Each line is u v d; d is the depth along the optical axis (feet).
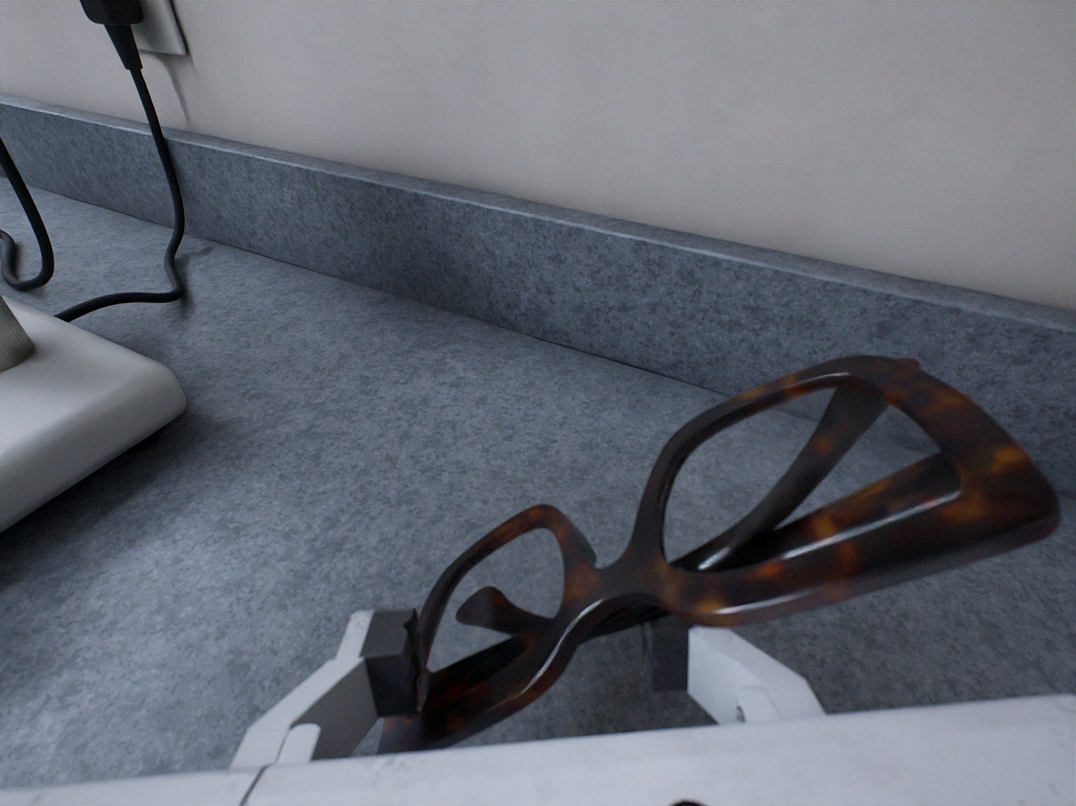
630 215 1.019
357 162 1.250
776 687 0.357
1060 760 0.277
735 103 0.843
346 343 1.190
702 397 1.054
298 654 0.688
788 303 0.905
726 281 0.933
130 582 0.763
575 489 0.885
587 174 1.014
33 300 1.326
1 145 1.141
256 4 1.145
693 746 0.298
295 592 0.751
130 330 1.229
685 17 0.812
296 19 1.120
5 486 0.762
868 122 0.780
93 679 0.666
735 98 0.839
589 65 0.910
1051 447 0.839
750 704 0.347
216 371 1.117
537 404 1.040
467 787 0.285
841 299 0.863
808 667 0.675
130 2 1.228
